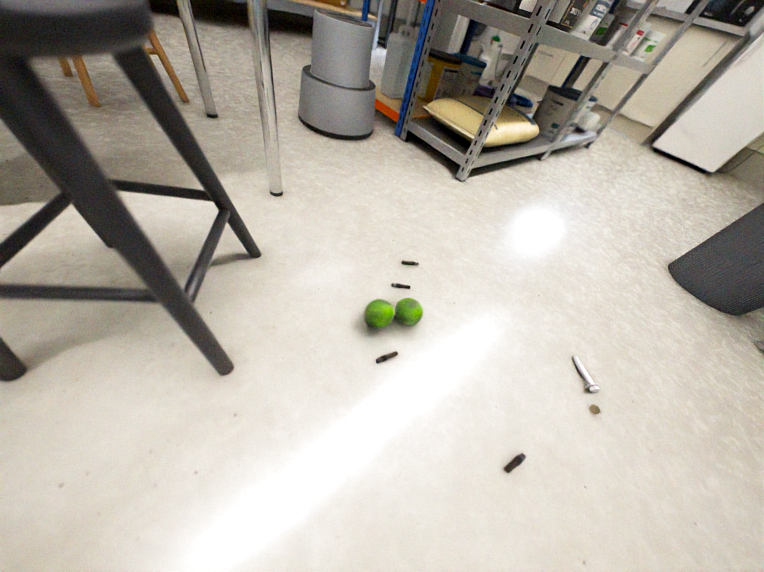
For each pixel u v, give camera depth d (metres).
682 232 1.408
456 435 0.496
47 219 0.417
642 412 0.619
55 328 0.466
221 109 1.159
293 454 0.424
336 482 0.413
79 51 0.198
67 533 0.324
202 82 0.994
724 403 0.693
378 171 1.105
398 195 1.015
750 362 0.826
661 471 0.538
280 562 0.346
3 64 0.181
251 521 0.365
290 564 0.347
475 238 0.939
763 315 1.030
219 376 0.473
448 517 0.415
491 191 1.220
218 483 0.382
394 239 0.835
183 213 0.710
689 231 1.439
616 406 0.614
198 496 0.369
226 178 0.850
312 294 0.631
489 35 3.840
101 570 0.312
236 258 0.651
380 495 0.414
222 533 0.352
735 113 2.186
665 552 0.448
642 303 0.905
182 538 0.341
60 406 0.399
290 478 0.404
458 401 0.540
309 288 0.641
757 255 0.861
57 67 1.081
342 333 0.582
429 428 0.494
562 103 1.563
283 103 1.357
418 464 0.452
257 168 0.925
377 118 1.518
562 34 0.910
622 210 1.424
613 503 0.479
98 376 0.434
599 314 0.817
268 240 0.714
